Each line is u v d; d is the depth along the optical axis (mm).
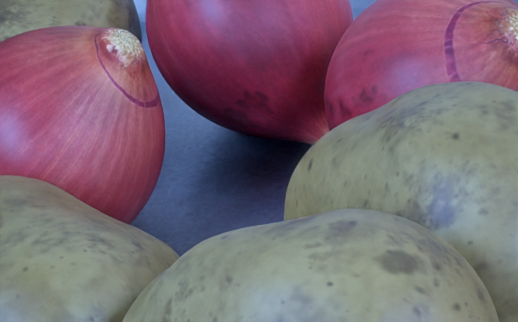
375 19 452
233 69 501
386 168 368
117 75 452
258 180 515
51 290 370
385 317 303
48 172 443
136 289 378
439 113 369
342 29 514
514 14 434
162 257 397
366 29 452
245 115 512
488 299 325
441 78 433
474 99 372
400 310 305
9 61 454
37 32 466
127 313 352
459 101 372
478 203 351
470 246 350
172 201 513
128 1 545
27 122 443
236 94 506
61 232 384
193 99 517
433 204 355
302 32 501
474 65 431
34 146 442
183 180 523
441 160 358
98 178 449
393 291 306
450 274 316
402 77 437
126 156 454
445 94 380
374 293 306
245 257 319
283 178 514
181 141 546
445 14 440
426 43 437
